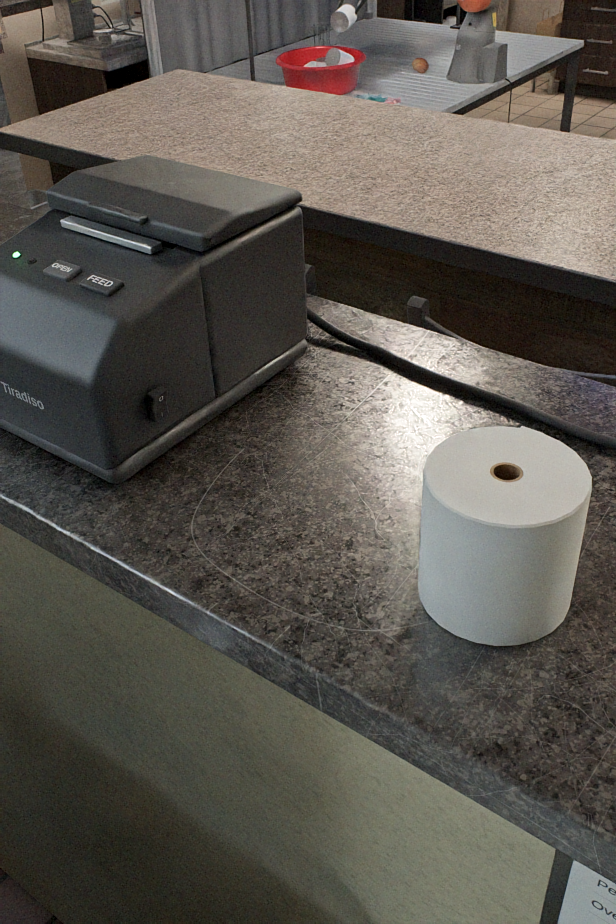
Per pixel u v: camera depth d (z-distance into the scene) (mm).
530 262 1711
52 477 583
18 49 4236
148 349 537
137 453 566
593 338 2054
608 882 626
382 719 431
